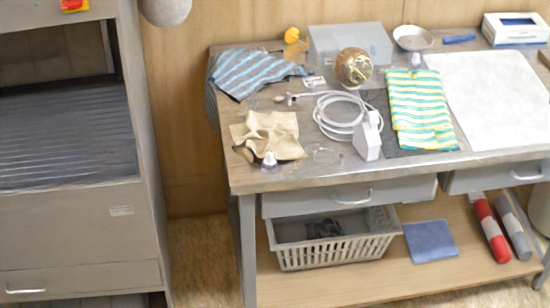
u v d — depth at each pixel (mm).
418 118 2028
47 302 2426
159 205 2388
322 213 2690
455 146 1943
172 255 2762
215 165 2730
